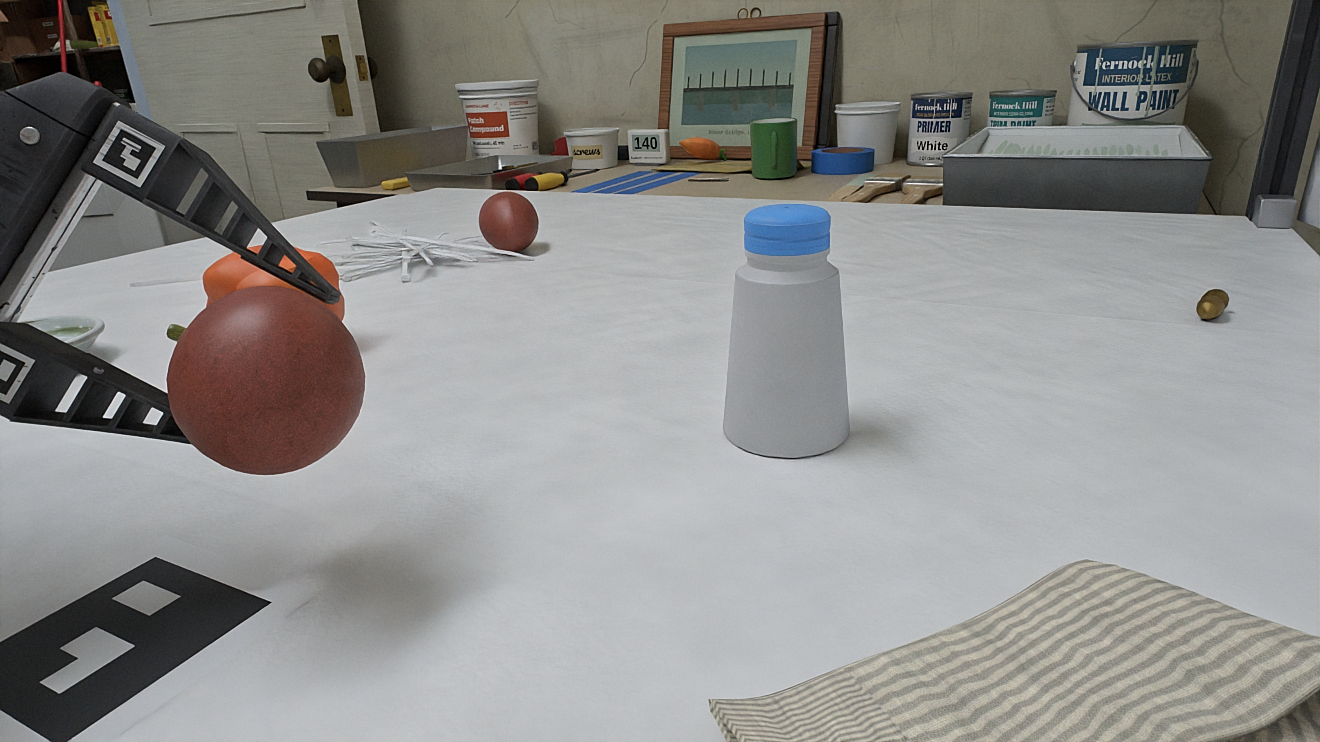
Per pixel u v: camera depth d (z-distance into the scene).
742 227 0.851
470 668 0.243
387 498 0.343
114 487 0.365
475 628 0.260
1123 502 0.312
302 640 0.259
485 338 0.541
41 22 5.211
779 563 0.286
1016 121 1.330
